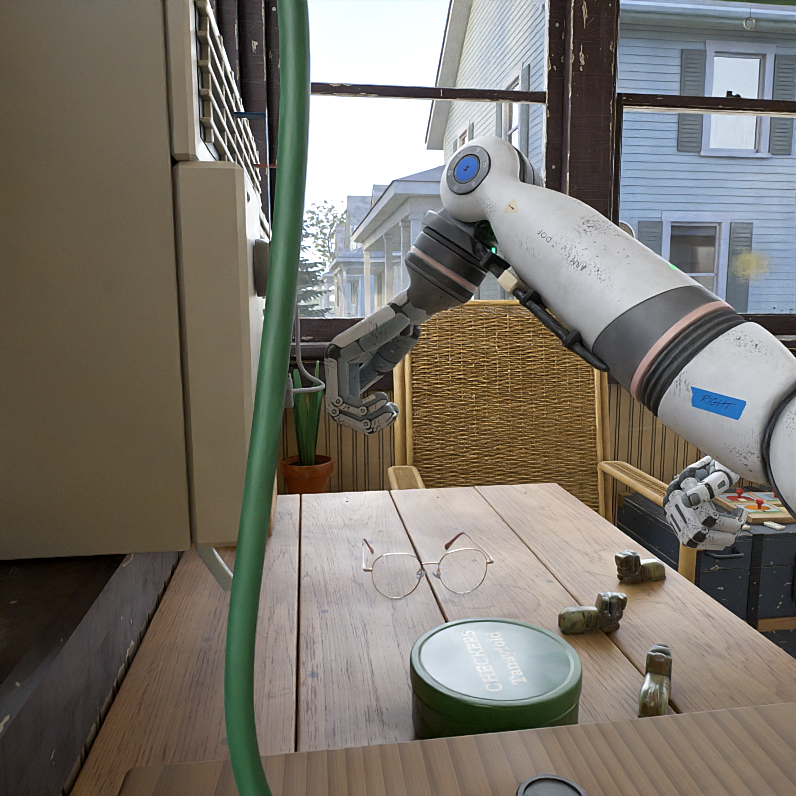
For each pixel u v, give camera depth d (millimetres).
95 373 338
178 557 845
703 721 344
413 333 558
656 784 300
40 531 345
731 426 351
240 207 338
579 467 1789
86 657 309
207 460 352
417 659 499
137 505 350
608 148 2083
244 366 349
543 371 1798
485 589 737
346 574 778
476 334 1789
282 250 97
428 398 1772
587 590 733
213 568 797
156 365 342
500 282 467
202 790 298
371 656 600
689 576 1359
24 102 316
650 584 747
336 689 549
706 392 359
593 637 631
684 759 316
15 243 324
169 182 330
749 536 1702
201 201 333
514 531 925
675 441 2261
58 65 315
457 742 330
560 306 438
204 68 347
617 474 1637
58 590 316
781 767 310
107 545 351
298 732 496
